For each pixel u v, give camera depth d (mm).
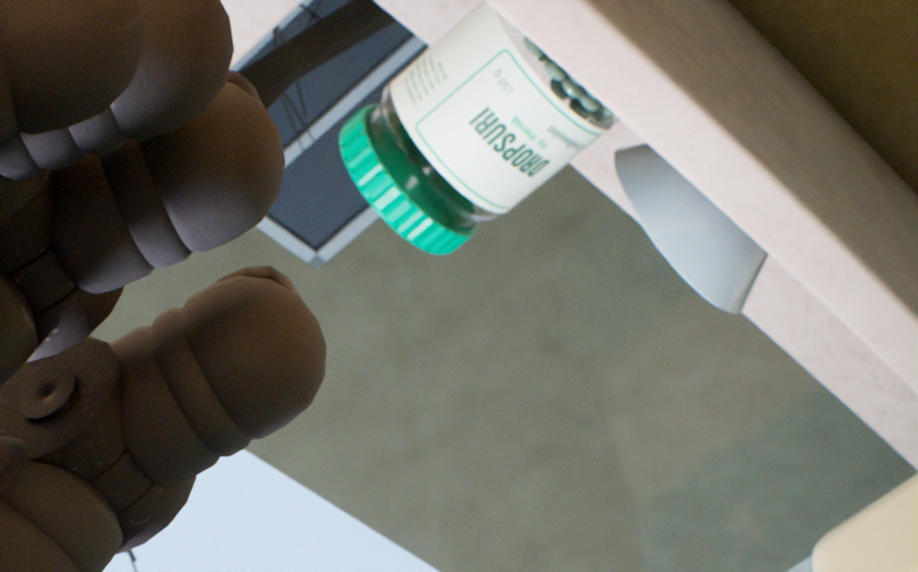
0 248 147
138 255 152
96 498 160
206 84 133
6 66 110
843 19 946
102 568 164
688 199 836
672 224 836
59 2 110
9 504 158
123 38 112
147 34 129
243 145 148
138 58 115
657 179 842
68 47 110
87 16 110
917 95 985
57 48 110
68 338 156
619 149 871
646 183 843
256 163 149
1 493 158
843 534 1087
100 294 156
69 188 148
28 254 149
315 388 163
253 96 155
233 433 161
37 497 157
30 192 139
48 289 152
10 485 157
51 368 164
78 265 151
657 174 844
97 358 162
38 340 155
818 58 964
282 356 158
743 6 938
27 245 148
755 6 938
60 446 157
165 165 147
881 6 940
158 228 149
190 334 159
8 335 149
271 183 151
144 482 163
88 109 115
